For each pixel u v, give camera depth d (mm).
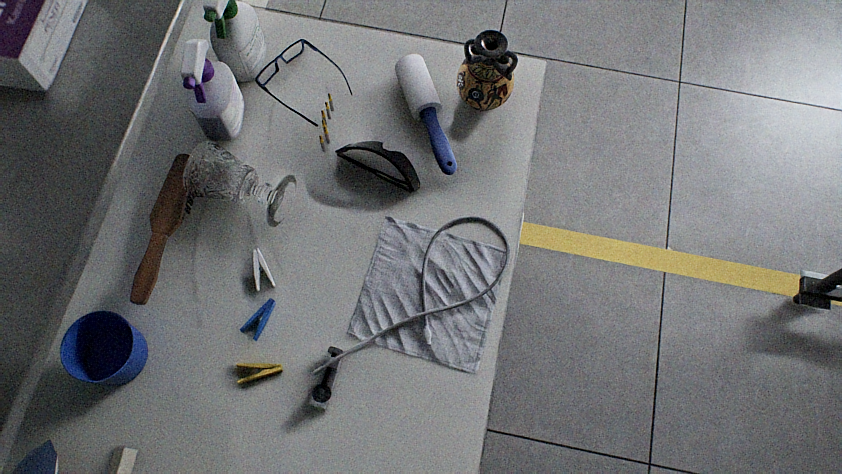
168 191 1057
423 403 982
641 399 1828
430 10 2290
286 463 949
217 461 949
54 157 616
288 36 1213
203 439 959
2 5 614
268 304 1021
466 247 1069
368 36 1215
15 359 549
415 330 1020
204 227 1077
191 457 950
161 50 661
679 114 2155
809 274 1842
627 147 2109
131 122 631
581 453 1775
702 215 2028
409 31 2257
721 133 2132
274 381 990
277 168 1117
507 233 1081
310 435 963
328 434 964
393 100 1167
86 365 989
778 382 1850
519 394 1828
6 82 633
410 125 1150
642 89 2187
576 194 2048
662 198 2047
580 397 1827
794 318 1917
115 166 617
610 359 1866
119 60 655
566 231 2003
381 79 1183
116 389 983
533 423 1801
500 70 1071
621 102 2168
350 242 1071
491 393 990
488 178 1116
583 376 1848
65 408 972
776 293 1943
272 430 965
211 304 1031
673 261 1973
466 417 976
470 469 950
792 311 1924
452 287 1045
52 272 576
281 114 1154
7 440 537
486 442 1782
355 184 1108
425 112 1116
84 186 605
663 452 1779
